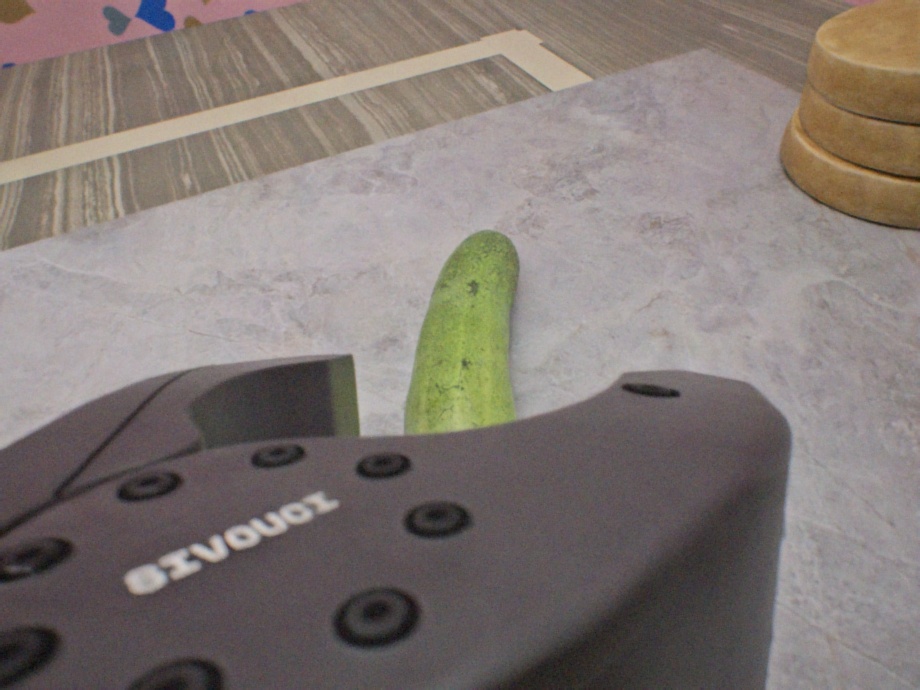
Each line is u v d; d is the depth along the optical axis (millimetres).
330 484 57
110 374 309
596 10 624
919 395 263
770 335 294
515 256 307
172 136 495
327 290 343
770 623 76
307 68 574
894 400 262
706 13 595
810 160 358
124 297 352
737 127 435
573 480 56
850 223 349
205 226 398
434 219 383
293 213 400
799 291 313
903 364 275
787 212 361
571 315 314
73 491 58
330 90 535
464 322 254
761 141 419
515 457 61
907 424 253
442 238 369
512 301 295
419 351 253
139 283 360
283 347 313
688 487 54
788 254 334
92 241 395
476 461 61
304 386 114
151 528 50
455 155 437
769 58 513
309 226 388
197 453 68
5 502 56
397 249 364
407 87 527
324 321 325
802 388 270
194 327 329
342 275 351
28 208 433
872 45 322
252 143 476
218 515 52
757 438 66
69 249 391
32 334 335
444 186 409
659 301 316
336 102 517
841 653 196
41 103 564
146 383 93
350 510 52
